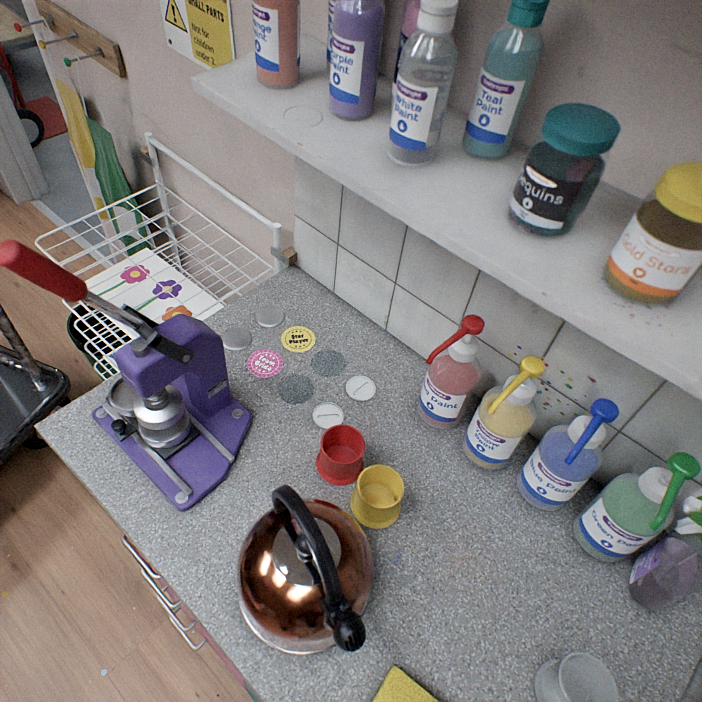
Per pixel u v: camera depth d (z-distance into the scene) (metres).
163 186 1.481
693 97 0.599
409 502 0.952
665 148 0.641
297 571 0.746
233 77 0.808
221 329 1.163
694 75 0.589
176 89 1.253
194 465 0.955
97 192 1.810
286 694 0.778
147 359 0.802
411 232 0.970
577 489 0.894
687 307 0.575
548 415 0.985
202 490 0.929
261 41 0.752
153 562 0.872
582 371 0.880
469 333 0.868
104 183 1.654
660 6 0.578
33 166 2.689
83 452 0.978
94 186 1.792
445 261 0.951
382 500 0.947
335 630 0.710
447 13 0.580
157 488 0.944
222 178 1.323
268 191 1.220
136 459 0.957
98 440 0.993
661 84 0.612
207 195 1.418
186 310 1.348
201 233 1.560
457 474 0.989
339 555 0.765
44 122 3.166
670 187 0.500
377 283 1.115
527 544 0.921
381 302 1.140
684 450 0.834
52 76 1.663
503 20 0.686
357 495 0.898
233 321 1.178
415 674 0.800
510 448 0.934
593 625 0.854
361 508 0.902
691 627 0.863
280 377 1.096
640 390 0.827
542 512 0.956
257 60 0.779
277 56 0.760
